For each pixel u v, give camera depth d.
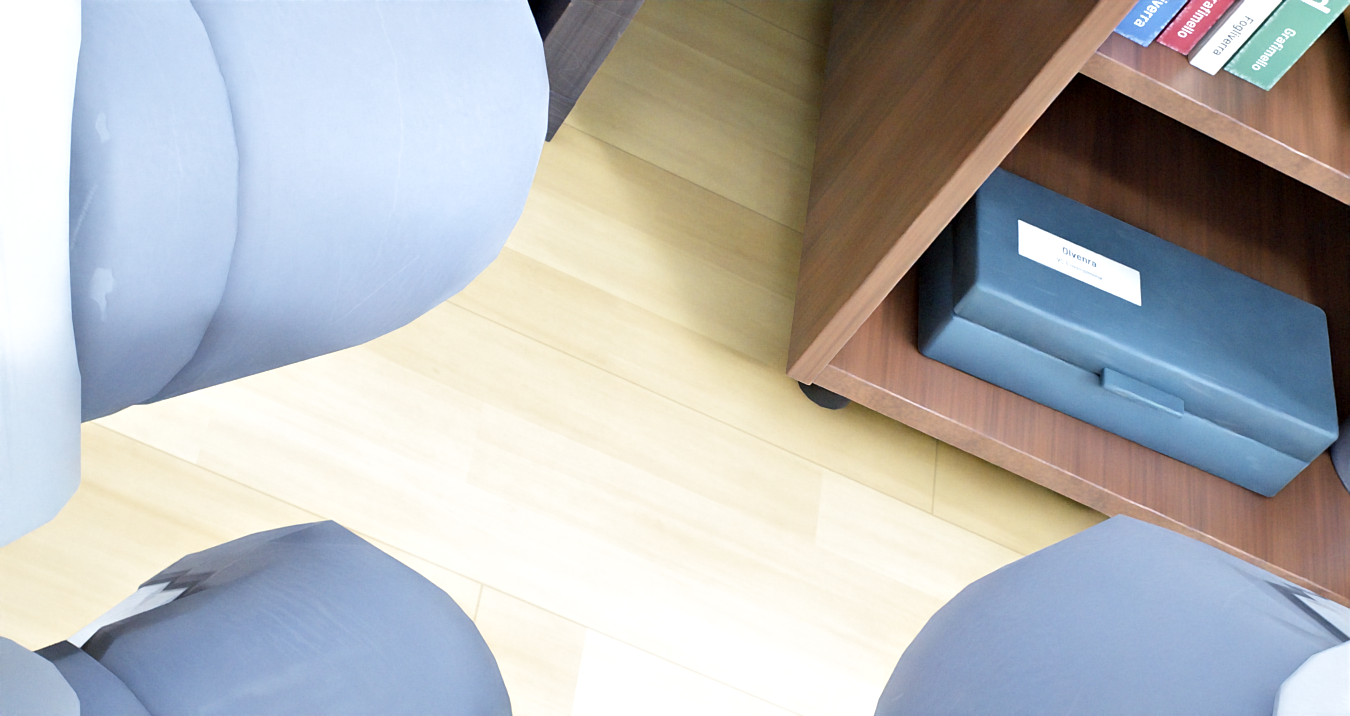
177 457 1.541
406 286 0.113
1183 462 1.826
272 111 0.103
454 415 1.653
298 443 1.587
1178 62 1.575
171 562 1.498
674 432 1.729
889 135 1.734
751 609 1.671
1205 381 1.767
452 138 0.111
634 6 1.742
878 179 1.717
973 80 1.630
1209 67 1.578
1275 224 2.034
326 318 0.110
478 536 1.607
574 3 1.746
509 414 1.674
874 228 1.685
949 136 1.628
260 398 1.593
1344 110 1.625
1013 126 1.563
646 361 1.754
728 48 1.977
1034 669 0.120
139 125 0.098
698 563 1.674
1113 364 1.760
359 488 1.588
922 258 1.816
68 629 1.444
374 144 0.107
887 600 1.728
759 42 1.997
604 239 1.802
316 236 0.106
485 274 1.734
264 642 0.117
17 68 0.093
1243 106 1.579
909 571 1.752
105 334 0.100
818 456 1.775
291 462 1.576
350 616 0.121
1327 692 0.109
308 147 0.104
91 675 0.111
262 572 0.121
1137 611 0.120
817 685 1.660
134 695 0.112
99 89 0.098
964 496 1.816
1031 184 1.803
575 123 1.855
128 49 0.099
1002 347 1.756
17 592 1.443
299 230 0.105
